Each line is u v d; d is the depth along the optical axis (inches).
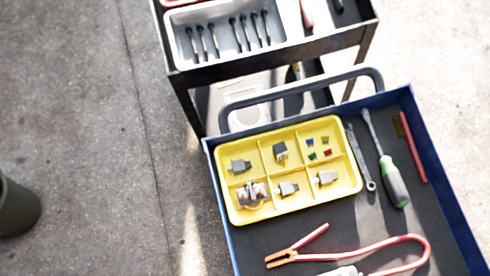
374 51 64.73
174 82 24.99
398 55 64.50
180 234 55.39
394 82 63.04
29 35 64.60
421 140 23.94
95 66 63.32
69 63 63.36
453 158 59.18
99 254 54.48
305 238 22.32
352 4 28.27
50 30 64.98
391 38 65.43
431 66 63.87
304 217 23.42
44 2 66.43
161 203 56.75
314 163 23.70
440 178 22.87
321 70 40.96
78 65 63.29
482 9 66.83
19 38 64.39
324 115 24.23
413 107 23.96
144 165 58.49
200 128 31.62
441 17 66.51
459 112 61.44
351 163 23.27
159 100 61.77
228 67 25.23
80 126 60.22
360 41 27.02
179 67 25.31
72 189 57.25
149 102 61.64
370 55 64.51
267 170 24.16
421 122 23.43
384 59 64.29
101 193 57.11
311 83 23.99
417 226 23.30
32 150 58.95
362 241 23.00
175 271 53.82
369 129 25.21
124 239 55.12
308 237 22.30
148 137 59.86
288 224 23.28
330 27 27.73
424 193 23.93
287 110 40.89
